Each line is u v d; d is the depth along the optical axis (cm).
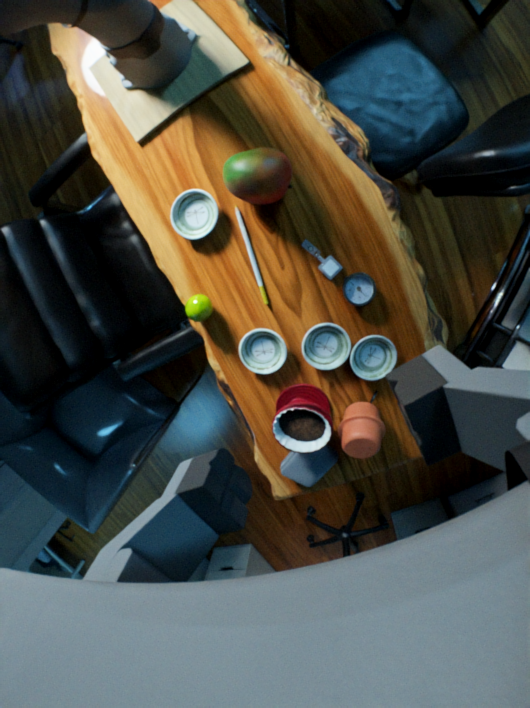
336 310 55.3
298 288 55.0
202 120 45.8
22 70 99.3
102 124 47.5
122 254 82.7
